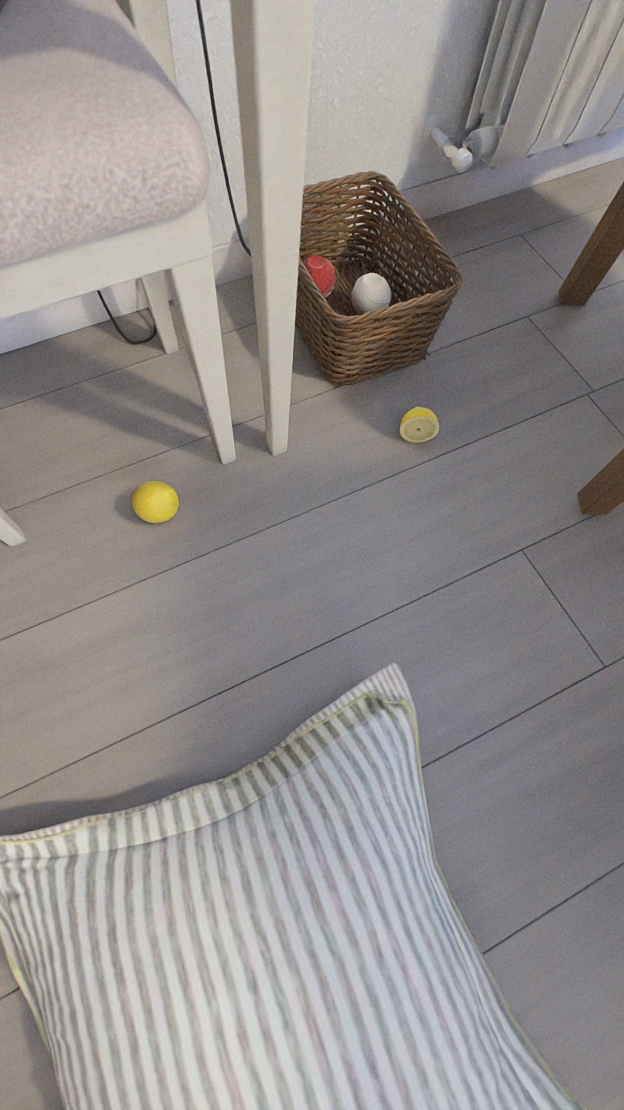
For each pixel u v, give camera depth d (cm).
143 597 68.3
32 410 79.9
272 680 64.3
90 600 68.0
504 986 52.6
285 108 36.5
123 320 87.7
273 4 31.2
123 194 37.2
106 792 59.0
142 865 48.7
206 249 44.9
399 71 74.7
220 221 82.1
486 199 101.6
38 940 46.7
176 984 41.7
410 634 67.0
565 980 52.9
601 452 78.8
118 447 77.5
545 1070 46.1
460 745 61.8
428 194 94.4
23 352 84.5
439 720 62.8
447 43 74.3
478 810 59.0
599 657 66.3
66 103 35.1
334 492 75.2
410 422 74.9
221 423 67.7
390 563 70.9
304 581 69.6
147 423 79.4
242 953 42.5
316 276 83.7
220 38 62.4
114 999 41.9
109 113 35.0
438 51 74.7
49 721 61.9
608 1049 50.8
